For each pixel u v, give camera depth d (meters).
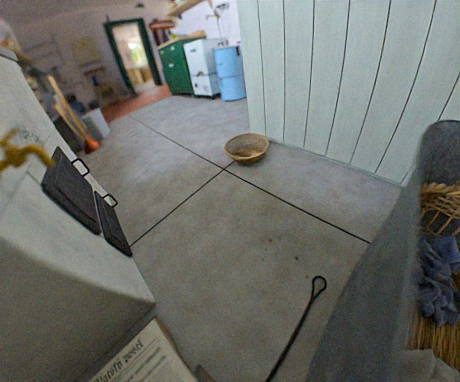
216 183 0.754
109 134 1.522
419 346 0.188
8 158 0.120
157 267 0.450
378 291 0.146
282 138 0.911
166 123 1.484
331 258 0.434
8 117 0.184
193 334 0.302
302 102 0.706
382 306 0.118
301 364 0.237
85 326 0.190
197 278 0.424
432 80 0.337
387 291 0.125
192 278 0.424
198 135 1.178
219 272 0.438
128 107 2.510
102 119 1.434
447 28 0.239
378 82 0.458
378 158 0.601
